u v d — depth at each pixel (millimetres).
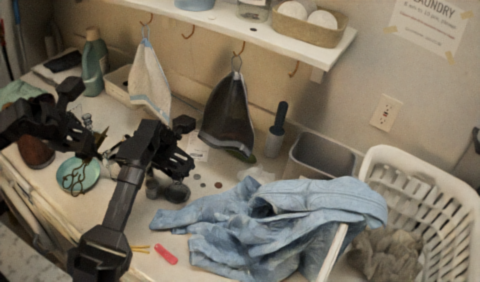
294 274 760
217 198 855
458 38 649
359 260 747
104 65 1189
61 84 535
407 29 720
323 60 603
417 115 836
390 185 815
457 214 725
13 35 1290
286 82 1018
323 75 898
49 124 469
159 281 702
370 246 785
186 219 790
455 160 832
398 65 791
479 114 717
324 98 978
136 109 1166
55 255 1492
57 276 749
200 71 1177
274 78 1033
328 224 621
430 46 708
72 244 895
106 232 531
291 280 747
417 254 784
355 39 819
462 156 811
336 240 547
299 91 1011
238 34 662
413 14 688
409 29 717
